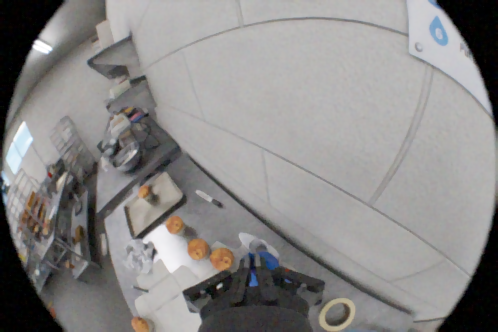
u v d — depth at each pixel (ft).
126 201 2.267
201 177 2.391
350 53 0.300
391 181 0.419
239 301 0.278
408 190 0.366
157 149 3.181
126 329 1.928
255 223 1.745
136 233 1.788
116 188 2.517
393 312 0.577
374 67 0.274
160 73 1.463
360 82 0.337
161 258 1.526
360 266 0.862
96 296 2.542
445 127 0.168
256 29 0.445
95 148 9.467
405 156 0.333
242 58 0.598
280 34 0.406
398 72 0.225
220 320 0.175
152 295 1.162
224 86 0.824
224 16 0.473
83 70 5.608
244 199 1.897
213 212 1.928
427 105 0.198
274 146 0.848
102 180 2.836
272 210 1.449
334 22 0.262
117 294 2.936
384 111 0.327
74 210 5.106
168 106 1.997
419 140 0.267
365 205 0.580
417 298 0.382
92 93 7.340
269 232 1.641
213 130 1.316
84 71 5.737
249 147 1.051
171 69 1.183
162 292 1.205
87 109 7.552
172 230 1.595
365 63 0.287
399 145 0.337
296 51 0.418
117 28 2.097
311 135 0.615
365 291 1.016
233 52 0.605
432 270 0.281
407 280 0.476
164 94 1.813
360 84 0.341
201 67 0.852
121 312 2.418
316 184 0.773
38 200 2.402
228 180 1.895
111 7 1.547
